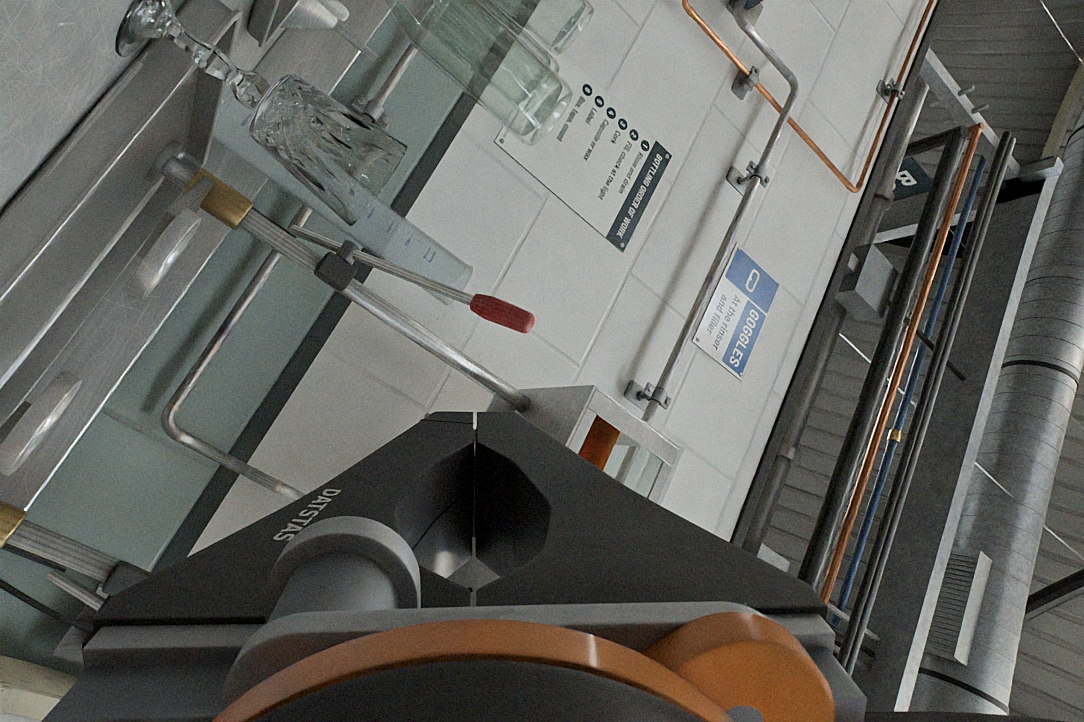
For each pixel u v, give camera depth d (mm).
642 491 1331
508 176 1229
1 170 416
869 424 1848
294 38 1020
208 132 757
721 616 58
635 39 1390
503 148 1223
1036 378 4208
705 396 1425
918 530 1848
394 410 1099
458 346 1160
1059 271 4465
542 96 1270
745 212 1424
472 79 1205
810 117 1638
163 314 915
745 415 1477
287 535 96
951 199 1942
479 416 151
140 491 924
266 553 91
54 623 871
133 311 898
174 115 691
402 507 109
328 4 751
